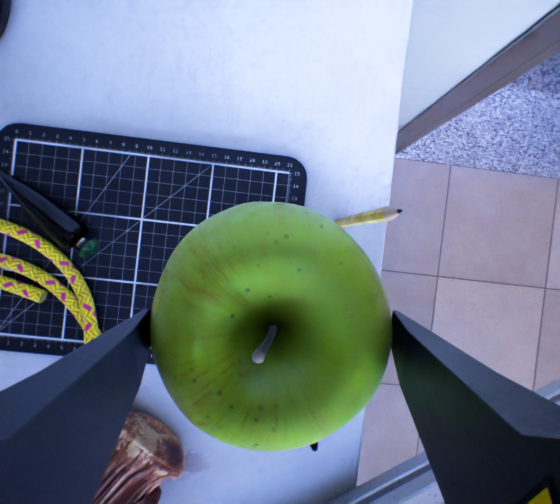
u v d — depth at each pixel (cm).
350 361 10.1
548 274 123.2
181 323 10.0
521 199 122.2
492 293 122.2
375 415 120.8
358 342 10.1
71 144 31.5
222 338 10.2
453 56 56.4
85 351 9.6
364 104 33.2
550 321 123.5
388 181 33.4
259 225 10.4
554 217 123.0
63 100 31.7
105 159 31.7
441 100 71.2
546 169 122.5
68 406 8.2
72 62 31.7
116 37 31.9
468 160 120.9
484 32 49.6
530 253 122.7
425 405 10.2
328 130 33.0
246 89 32.6
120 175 31.8
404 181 119.9
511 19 46.4
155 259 32.1
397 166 119.7
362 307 10.3
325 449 33.5
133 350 10.8
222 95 32.5
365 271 10.8
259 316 10.9
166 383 10.6
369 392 10.5
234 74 32.5
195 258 10.4
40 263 31.6
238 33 32.4
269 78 32.6
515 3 43.5
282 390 10.2
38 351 31.7
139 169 31.9
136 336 11.0
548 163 122.5
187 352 10.0
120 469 28.5
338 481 33.7
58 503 8.1
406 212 120.1
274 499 33.4
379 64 33.2
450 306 121.5
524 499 7.0
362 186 33.3
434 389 9.8
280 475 33.3
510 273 122.4
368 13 33.0
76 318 31.0
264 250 10.0
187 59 32.2
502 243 122.1
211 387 10.0
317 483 33.5
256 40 32.5
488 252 121.9
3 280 30.5
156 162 31.9
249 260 10.0
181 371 10.1
